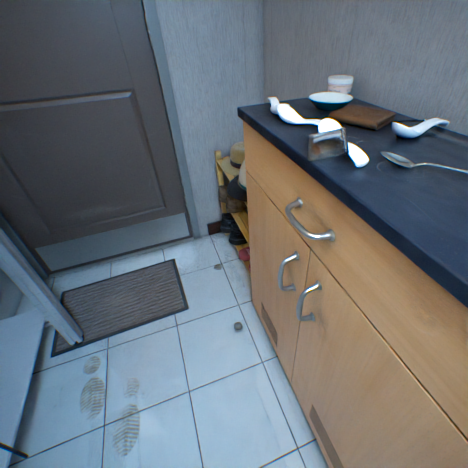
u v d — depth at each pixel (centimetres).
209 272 147.5
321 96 69.7
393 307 35.2
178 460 85.3
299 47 95.6
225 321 123.6
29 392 103.1
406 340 34.4
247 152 76.4
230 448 87.0
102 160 125.5
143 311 128.9
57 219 133.8
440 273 26.0
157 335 119.4
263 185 70.8
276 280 80.8
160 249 163.7
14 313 130.1
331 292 50.3
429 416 33.9
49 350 115.9
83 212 136.4
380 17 62.8
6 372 85.7
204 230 170.0
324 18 80.1
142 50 107.1
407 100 61.5
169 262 154.0
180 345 115.4
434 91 55.3
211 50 115.1
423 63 56.1
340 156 44.9
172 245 166.1
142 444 88.9
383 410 43.4
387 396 41.4
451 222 30.2
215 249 161.7
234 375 104.8
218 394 99.7
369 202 34.0
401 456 41.9
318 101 63.1
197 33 110.0
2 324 99.5
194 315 126.7
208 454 86.1
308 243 54.4
